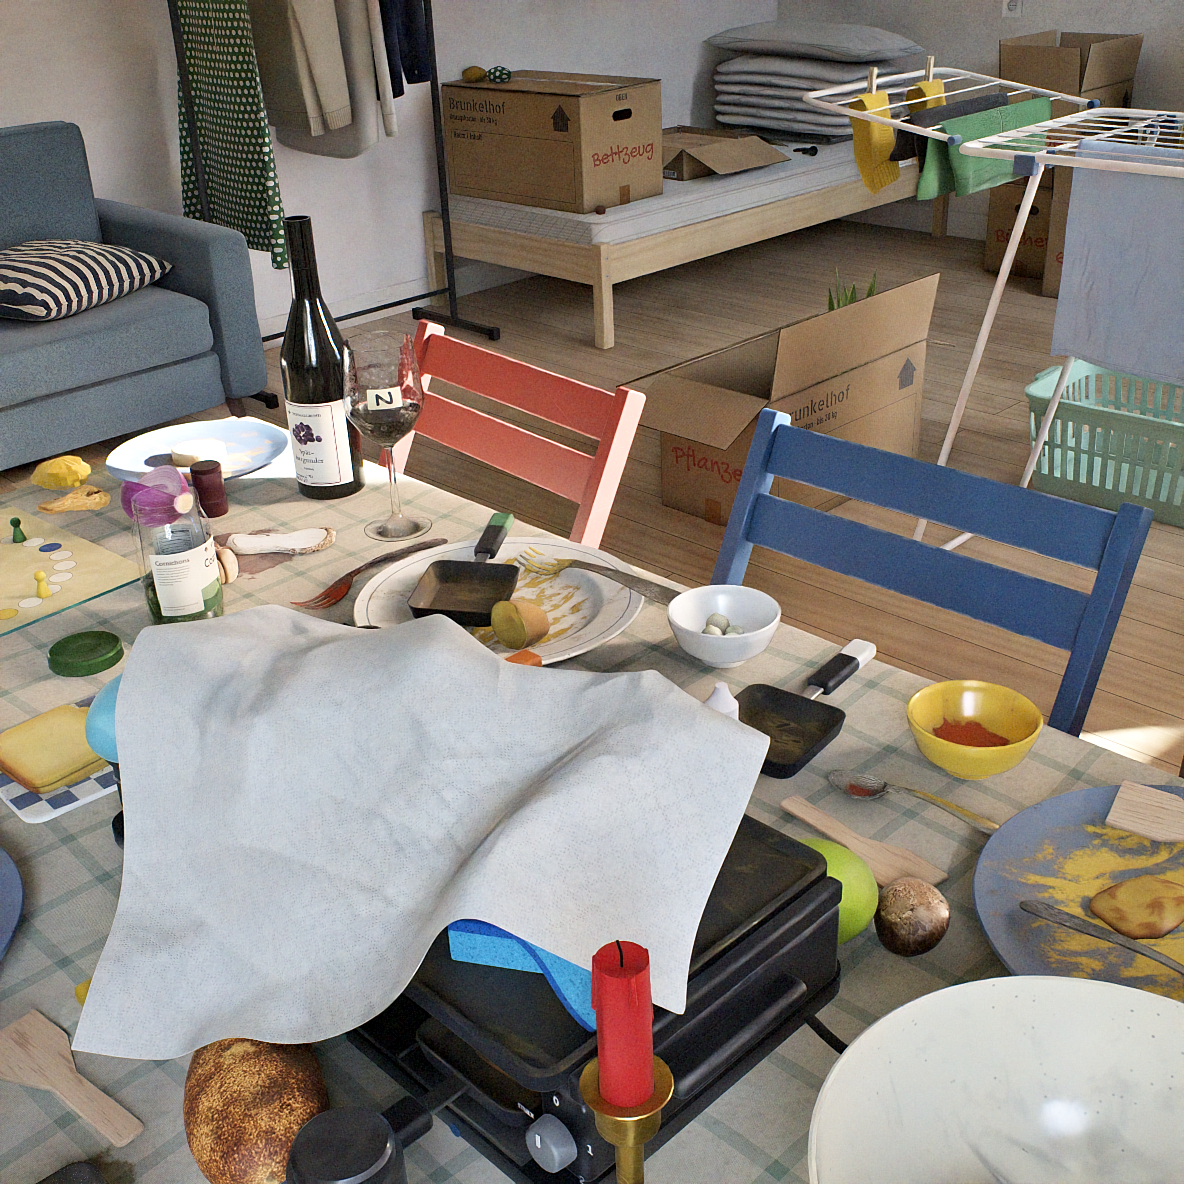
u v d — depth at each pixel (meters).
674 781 0.719
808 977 0.763
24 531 1.480
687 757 0.722
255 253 4.577
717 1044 0.694
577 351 4.536
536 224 4.627
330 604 1.301
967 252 5.501
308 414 1.486
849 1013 0.809
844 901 0.822
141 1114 0.763
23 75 3.902
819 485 1.476
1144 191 2.414
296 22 3.849
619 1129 0.552
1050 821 0.934
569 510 3.377
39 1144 0.747
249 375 3.713
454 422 1.829
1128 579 1.267
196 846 0.830
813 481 1.481
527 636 1.179
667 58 5.629
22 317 3.366
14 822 1.013
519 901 0.653
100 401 3.459
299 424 1.496
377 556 1.397
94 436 3.475
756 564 3.068
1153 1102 0.671
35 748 1.062
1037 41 5.055
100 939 0.894
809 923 0.745
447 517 1.474
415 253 5.032
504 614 1.193
